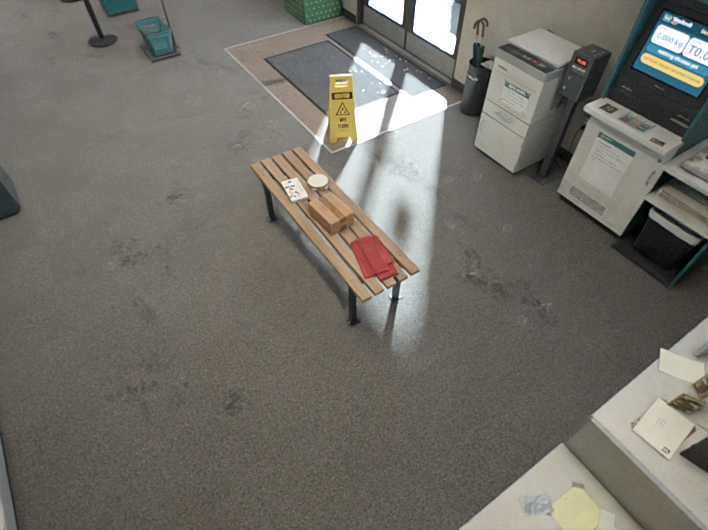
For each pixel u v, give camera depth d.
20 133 4.378
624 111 3.036
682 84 2.736
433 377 2.812
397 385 2.776
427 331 3.020
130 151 4.215
